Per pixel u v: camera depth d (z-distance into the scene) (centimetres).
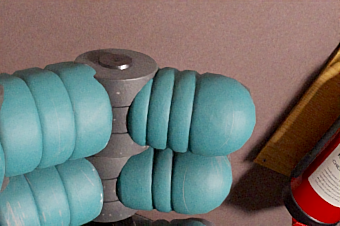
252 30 108.8
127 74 8.9
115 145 9.2
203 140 8.9
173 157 10.2
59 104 8.2
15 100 7.9
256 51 112.0
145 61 9.4
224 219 149.1
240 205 144.1
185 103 8.8
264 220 146.7
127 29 113.7
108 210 10.5
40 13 114.4
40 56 122.2
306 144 124.6
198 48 113.9
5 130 7.8
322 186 110.3
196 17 109.1
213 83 9.0
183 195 10.0
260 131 126.0
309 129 121.6
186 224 10.9
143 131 9.0
